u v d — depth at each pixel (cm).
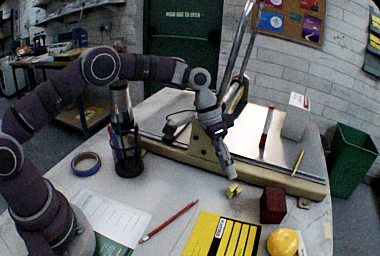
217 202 47.4
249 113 77.2
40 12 221.2
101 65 24.2
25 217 21.7
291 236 33.0
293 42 133.3
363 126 133.4
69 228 28.0
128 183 50.9
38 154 172.4
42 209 23.9
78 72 23.3
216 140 38.8
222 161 44.4
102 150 61.3
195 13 168.1
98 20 192.5
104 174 52.7
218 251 36.3
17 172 20.0
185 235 39.5
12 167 18.7
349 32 104.2
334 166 132.1
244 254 35.4
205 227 41.3
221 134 37.9
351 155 119.1
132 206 44.9
